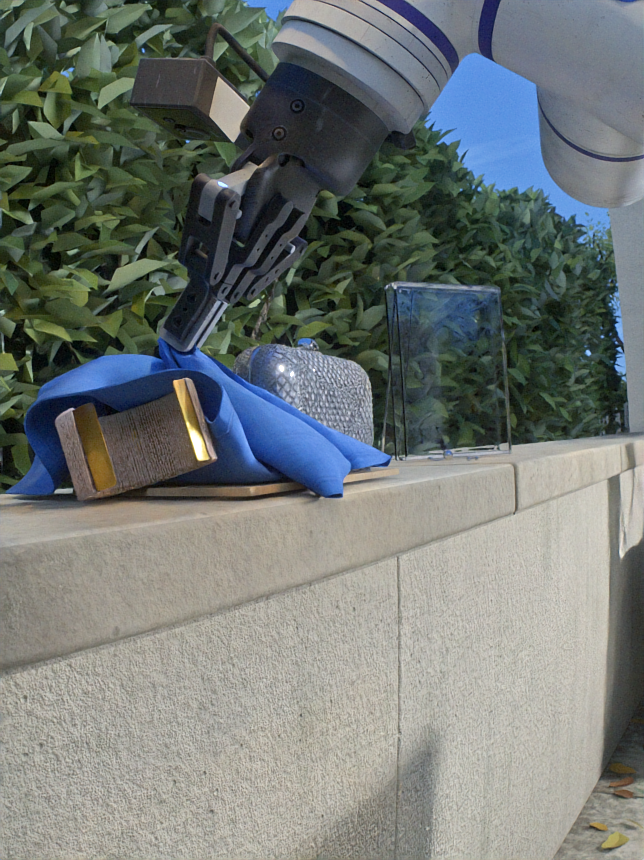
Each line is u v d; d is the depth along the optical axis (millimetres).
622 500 1188
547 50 338
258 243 424
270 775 399
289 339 1332
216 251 405
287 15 391
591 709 1006
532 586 760
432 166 1604
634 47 303
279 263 473
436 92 391
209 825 359
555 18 323
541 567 787
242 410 415
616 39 307
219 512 332
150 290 1003
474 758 631
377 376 1422
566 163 460
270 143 396
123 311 1004
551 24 326
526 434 1985
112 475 357
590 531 983
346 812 459
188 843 347
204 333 458
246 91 1199
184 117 444
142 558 292
